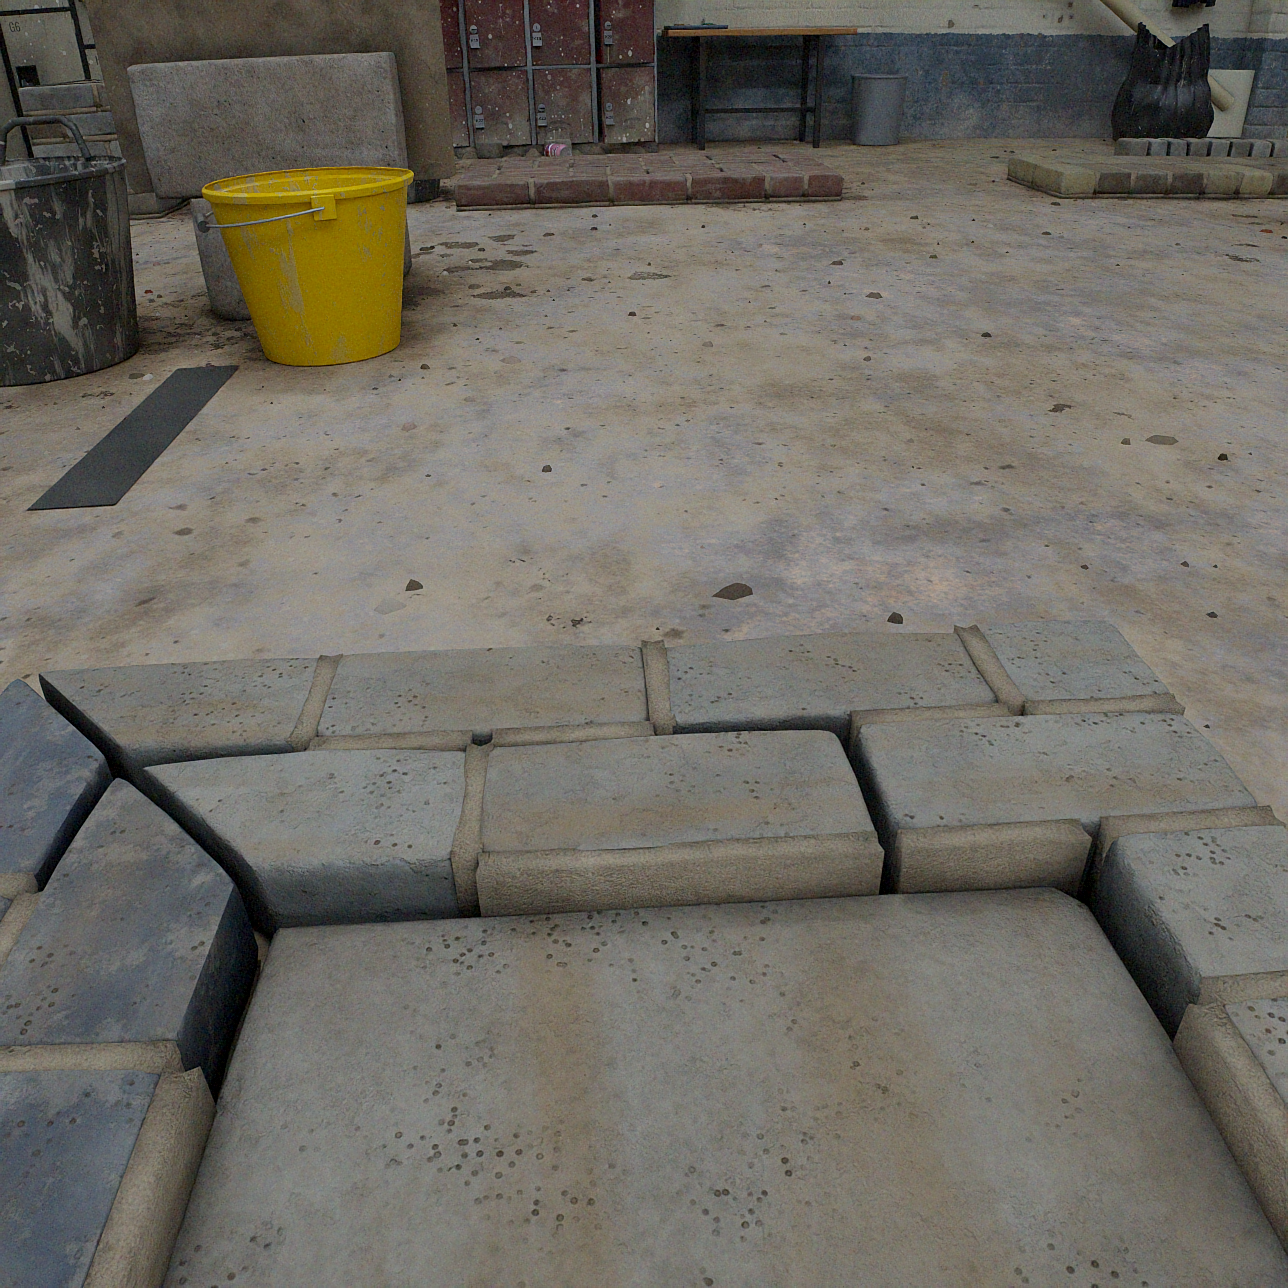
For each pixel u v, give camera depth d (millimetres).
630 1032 483
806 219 2710
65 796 591
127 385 1549
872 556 1003
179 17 1711
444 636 887
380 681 691
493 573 987
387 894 556
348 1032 485
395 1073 465
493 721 650
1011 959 515
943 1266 386
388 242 1564
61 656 870
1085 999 492
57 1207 379
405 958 524
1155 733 625
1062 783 586
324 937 537
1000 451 1239
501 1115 446
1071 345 1638
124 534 1082
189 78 1678
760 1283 382
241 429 1360
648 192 2941
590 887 543
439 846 552
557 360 1602
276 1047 477
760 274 2121
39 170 1700
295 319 1555
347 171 1696
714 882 546
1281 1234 387
